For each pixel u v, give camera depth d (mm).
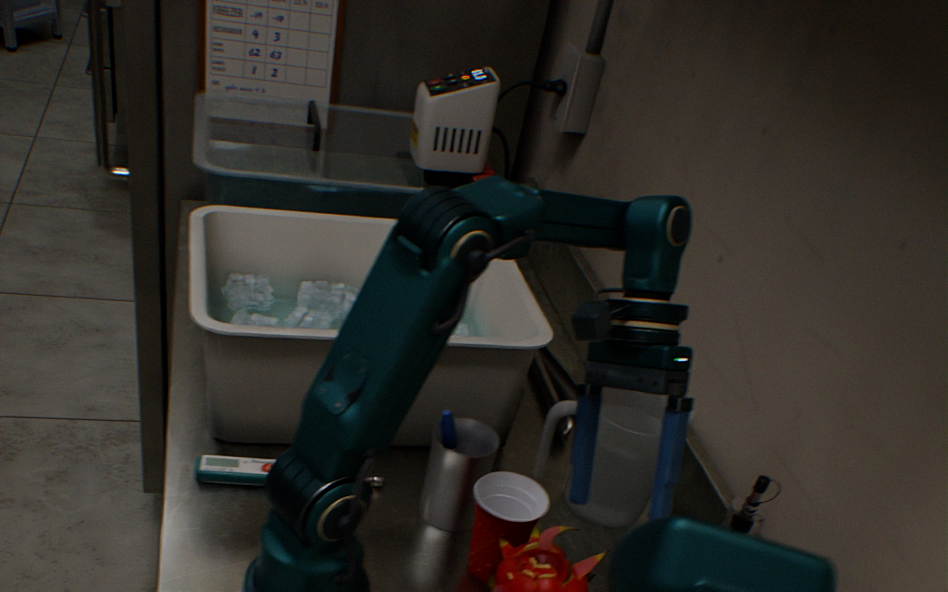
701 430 1154
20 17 4567
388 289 687
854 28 888
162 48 1504
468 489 1045
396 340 679
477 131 1309
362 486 727
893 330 834
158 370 1898
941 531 777
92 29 1504
